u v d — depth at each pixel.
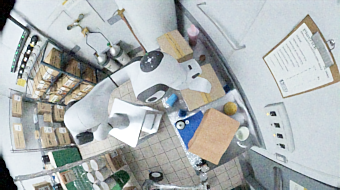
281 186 0.509
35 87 0.658
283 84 0.337
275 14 0.239
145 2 0.653
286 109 0.385
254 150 0.877
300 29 0.159
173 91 0.956
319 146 0.159
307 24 0.123
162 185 1.314
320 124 0.170
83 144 0.321
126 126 0.940
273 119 0.463
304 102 0.259
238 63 0.684
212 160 0.672
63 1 0.431
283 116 0.380
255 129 0.760
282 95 0.361
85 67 1.610
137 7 0.683
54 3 0.357
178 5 1.090
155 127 1.624
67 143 1.560
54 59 0.789
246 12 0.377
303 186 0.225
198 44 1.025
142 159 1.678
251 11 0.345
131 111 0.995
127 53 1.942
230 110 0.800
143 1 0.638
